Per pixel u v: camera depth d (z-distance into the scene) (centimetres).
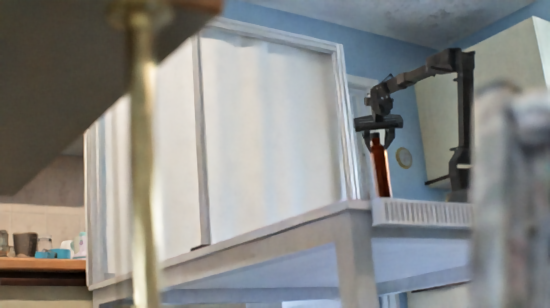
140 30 62.5
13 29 64.8
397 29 434.4
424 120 433.5
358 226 123.9
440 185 422.9
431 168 424.9
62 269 228.8
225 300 244.3
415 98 442.0
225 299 244.4
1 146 98.4
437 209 130.7
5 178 114.8
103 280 223.4
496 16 424.9
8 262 219.2
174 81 266.1
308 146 295.6
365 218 125.4
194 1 64.0
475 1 403.9
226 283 228.6
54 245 290.5
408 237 130.1
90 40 68.7
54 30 65.9
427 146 429.4
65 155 304.0
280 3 391.0
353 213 124.1
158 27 66.6
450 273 242.7
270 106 289.3
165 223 248.4
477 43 442.6
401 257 198.1
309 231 132.3
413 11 411.8
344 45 419.3
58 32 66.4
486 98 59.4
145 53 62.0
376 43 435.7
